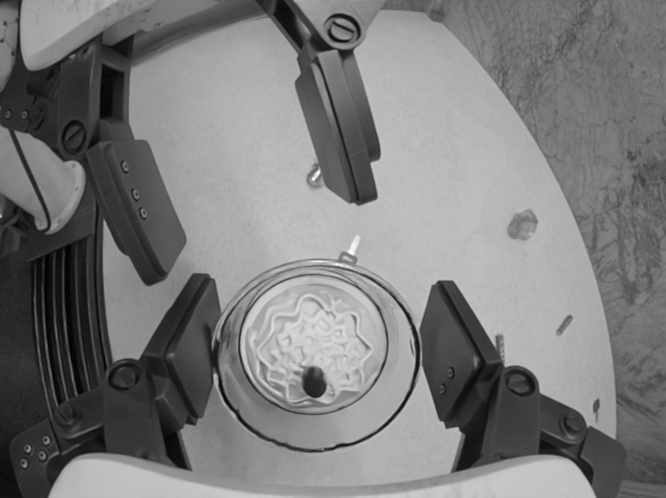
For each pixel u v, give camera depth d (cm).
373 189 7.2
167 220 8.1
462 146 43.3
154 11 5.1
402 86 46.9
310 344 9.9
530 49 36.7
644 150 21.8
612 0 13.6
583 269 38.0
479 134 44.6
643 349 25.4
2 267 99.9
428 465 28.6
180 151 40.4
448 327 7.9
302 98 8.1
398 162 41.3
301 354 10.0
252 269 35.4
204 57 48.1
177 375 6.1
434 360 8.7
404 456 29.1
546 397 5.5
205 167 39.6
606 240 34.0
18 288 98.0
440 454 29.1
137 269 6.5
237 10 7.9
